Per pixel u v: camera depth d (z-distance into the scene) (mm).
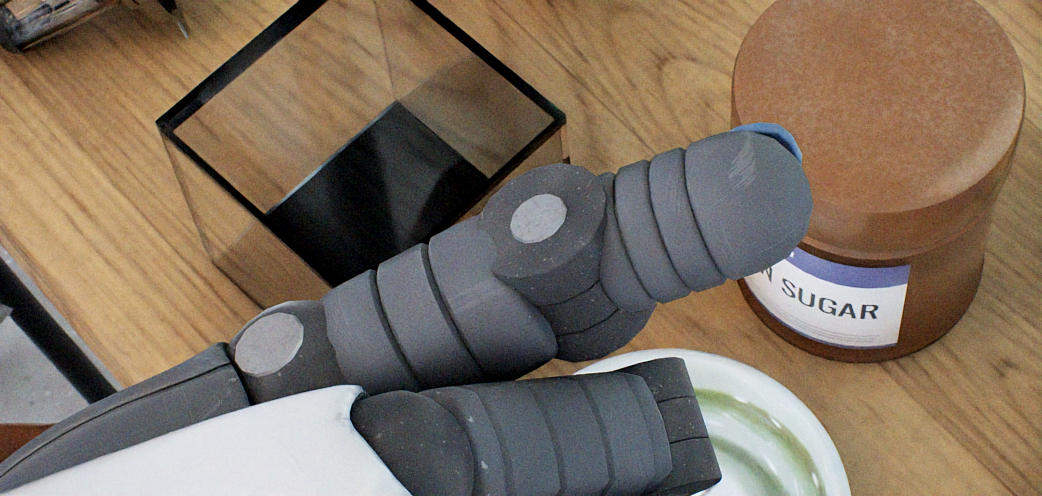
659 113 692
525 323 376
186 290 674
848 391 646
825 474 612
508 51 705
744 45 595
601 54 703
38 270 685
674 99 694
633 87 697
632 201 373
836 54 592
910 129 580
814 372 649
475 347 376
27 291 1533
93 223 686
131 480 353
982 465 633
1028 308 654
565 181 381
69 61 714
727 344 655
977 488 630
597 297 377
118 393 383
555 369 655
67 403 1793
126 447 369
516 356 379
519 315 375
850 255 593
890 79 587
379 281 384
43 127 703
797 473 621
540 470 365
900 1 598
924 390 644
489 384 370
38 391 1800
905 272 602
